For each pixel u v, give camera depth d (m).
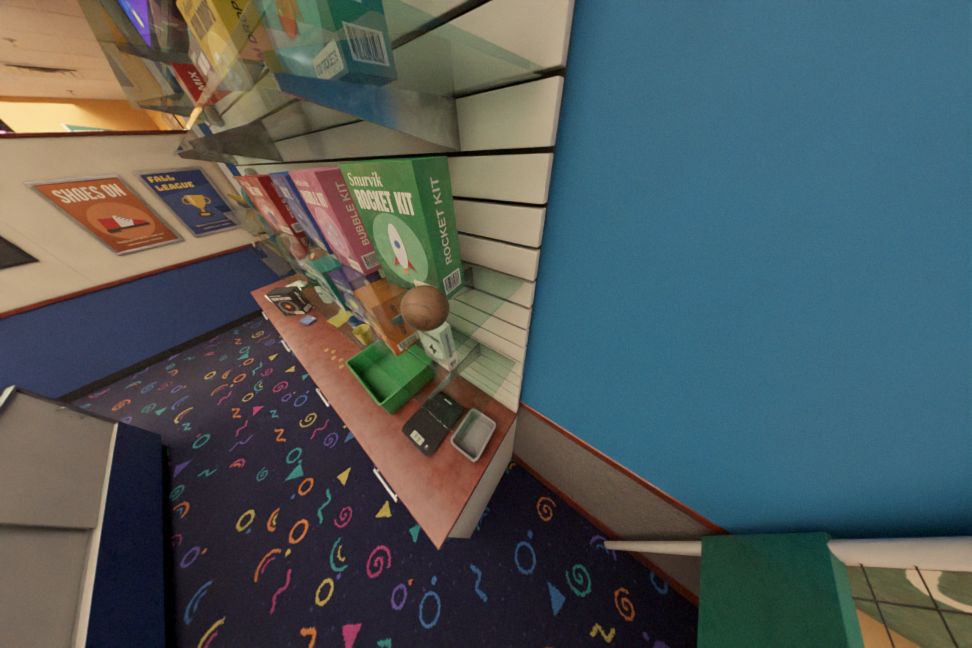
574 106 0.275
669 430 0.478
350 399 0.944
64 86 2.826
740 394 0.345
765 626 0.379
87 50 2.070
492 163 0.339
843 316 0.235
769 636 0.369
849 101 0.171
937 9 0.137
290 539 1.192
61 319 1.823
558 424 0.782
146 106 1.078
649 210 0.288
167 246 2.147
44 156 1.560
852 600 0.311
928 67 0.147
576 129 0.287
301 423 1.721
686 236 0.279
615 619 0.933
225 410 1.846
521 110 0.275
